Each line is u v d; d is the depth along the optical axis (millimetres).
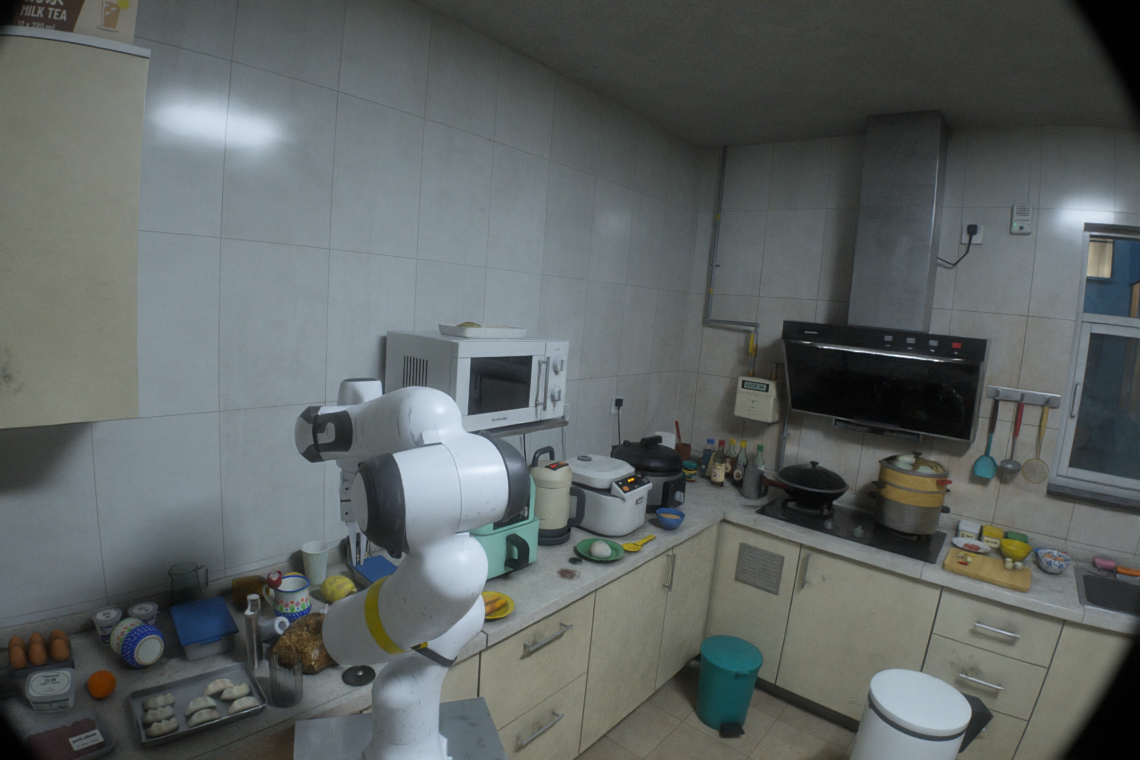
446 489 629
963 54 1594
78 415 934
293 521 1613
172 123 1236
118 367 976
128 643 1089
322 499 1674
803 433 2784
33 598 1125
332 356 1638
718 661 2158
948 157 2279
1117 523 1888
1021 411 2107
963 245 2267
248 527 1514
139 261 1233
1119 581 1750
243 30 1314
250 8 1315
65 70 831
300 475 1612
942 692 1545
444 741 918
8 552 1082
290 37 1404
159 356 1295
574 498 2138
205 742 949
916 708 1479
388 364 1719
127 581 1288
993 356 2211
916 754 1420
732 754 2045
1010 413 2173
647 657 2163
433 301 1878
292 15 1397
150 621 1222
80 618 1194
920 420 2267
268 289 1474
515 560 1696
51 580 1156
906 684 1593
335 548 1716
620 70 2093
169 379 1319
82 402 937
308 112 1478
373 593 783
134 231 965
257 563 1544
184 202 1287
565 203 2296
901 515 2128
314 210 1536
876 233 2275
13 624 1089
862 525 2327
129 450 1267
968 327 2272
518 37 1872
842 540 2174
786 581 2297
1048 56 1460
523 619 1518
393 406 718
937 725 1407
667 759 2014
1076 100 1699
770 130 2623
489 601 1534
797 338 2431
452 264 1915
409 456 643
